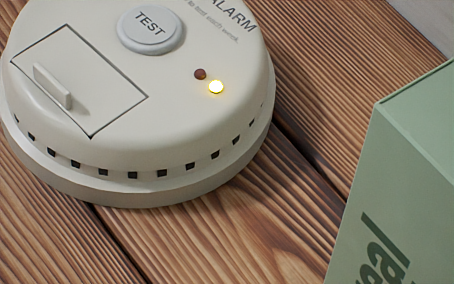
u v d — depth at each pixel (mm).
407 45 529
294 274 441
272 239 451
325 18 536
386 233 274
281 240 451
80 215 451
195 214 456
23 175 462
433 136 247
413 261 269
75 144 436
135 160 437
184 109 444
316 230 455
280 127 494
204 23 476
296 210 461
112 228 450
